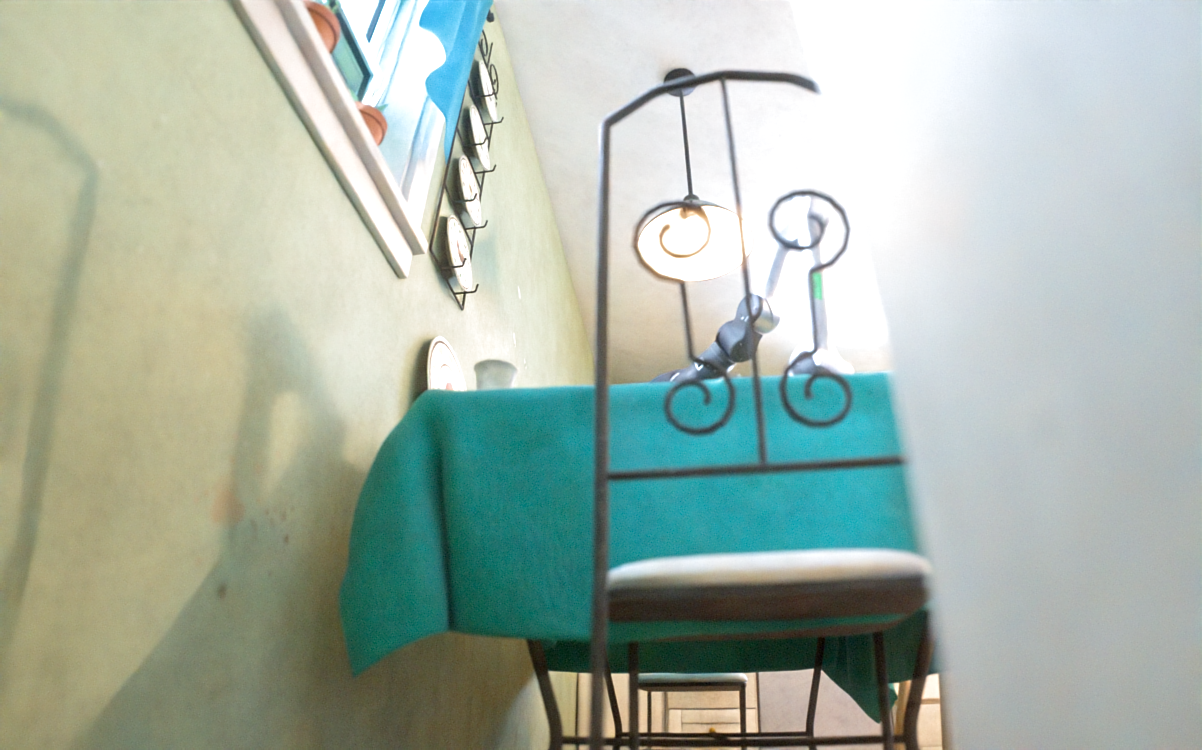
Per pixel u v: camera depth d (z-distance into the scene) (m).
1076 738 0.158
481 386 1.088
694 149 2.612
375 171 1.127
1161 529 0.128
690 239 2.078
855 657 1.867
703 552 0.833
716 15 2.071
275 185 0.871
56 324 0.526
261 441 0.829
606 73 2.304
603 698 0.609
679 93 2.286
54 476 0.518
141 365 0.626
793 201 1.264
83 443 0.551
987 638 0.215
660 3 2.044
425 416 0.992
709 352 1.347
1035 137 0.170
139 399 0.622
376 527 0.886
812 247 0.754
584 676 3.018
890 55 0.283
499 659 1.830
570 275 3.378
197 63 0.706
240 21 0.782
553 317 2.878
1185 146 0.115
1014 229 0.188
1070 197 0.157
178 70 0.675
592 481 0.917
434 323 1.477
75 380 0.545
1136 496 0.136
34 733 0.474
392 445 0.957
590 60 2.256
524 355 2.321
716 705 2.862
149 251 0.639
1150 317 0.130
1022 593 0.191
